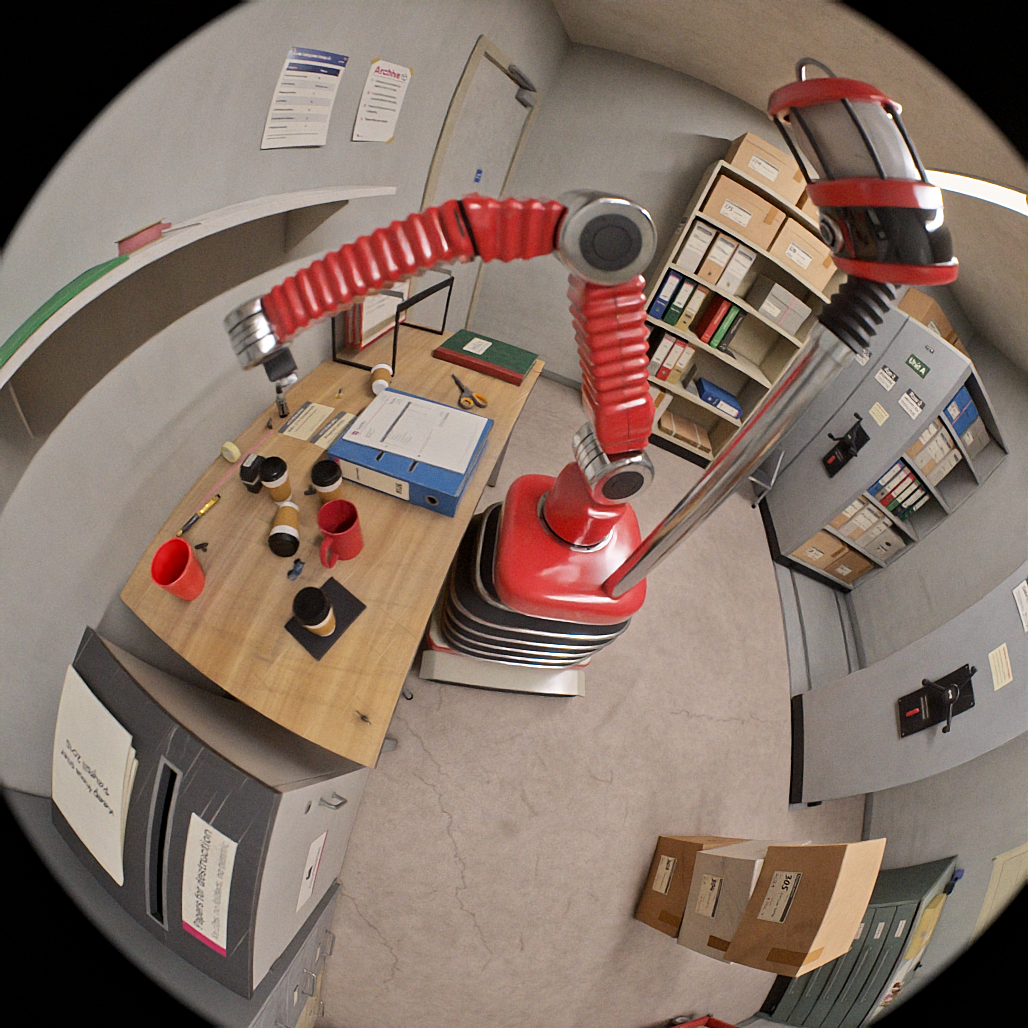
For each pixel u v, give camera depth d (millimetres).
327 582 591
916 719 752
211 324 462
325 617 470
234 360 593
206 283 383
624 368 422
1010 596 463
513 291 2219
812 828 1089
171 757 203
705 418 2665
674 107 930
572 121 1161
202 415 558
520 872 849
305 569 596
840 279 1293
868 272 166
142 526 442
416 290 1375
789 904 351
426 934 577
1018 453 741
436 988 379
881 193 90
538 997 416
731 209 1226
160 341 341
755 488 2738
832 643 1985
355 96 306
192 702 390
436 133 695
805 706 1465
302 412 818
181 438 511
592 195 234
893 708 914
